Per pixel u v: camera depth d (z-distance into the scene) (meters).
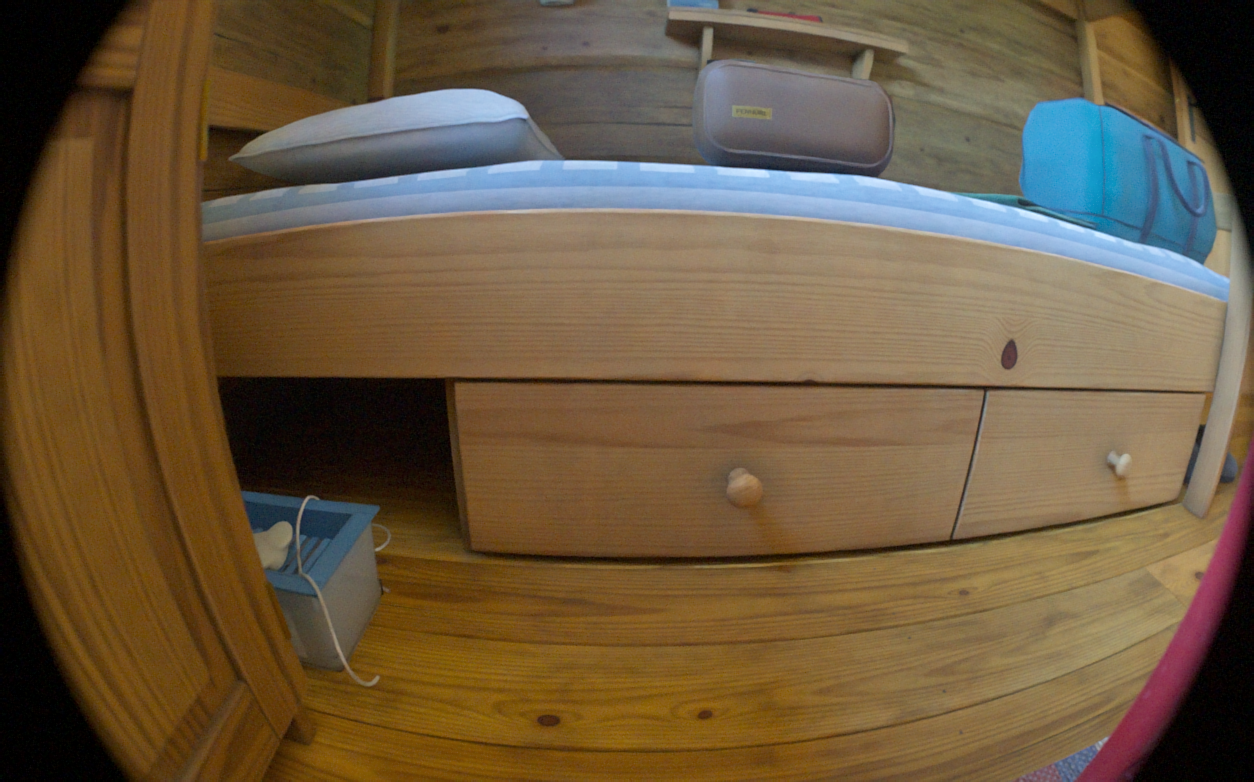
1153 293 0.492
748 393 0.534
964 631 0.455
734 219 0.483
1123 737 0.154
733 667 0.446
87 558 0.139
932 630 0.465
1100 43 1.085
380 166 0.637
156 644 0.174
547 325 0.511
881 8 1.132
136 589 0.168
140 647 0.162
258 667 0.257
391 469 0.795
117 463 0.167
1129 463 0.528
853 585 0.550
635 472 0.558
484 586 0.551
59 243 0.123
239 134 0.702
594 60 1.203
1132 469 0.573
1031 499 0.579
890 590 0.535
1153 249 0.531
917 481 0.566
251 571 0.269
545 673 0.438
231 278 0.489
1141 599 0.426
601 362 0.521
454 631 0.480
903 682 0.406
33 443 0.114
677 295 0.503
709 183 0.509
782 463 0.557
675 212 0.481
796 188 0.510
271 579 0.368
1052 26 1.099
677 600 0.540
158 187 0.180
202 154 0.207
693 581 0.570
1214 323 0.501
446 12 1.144
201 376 0.232
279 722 0.264
